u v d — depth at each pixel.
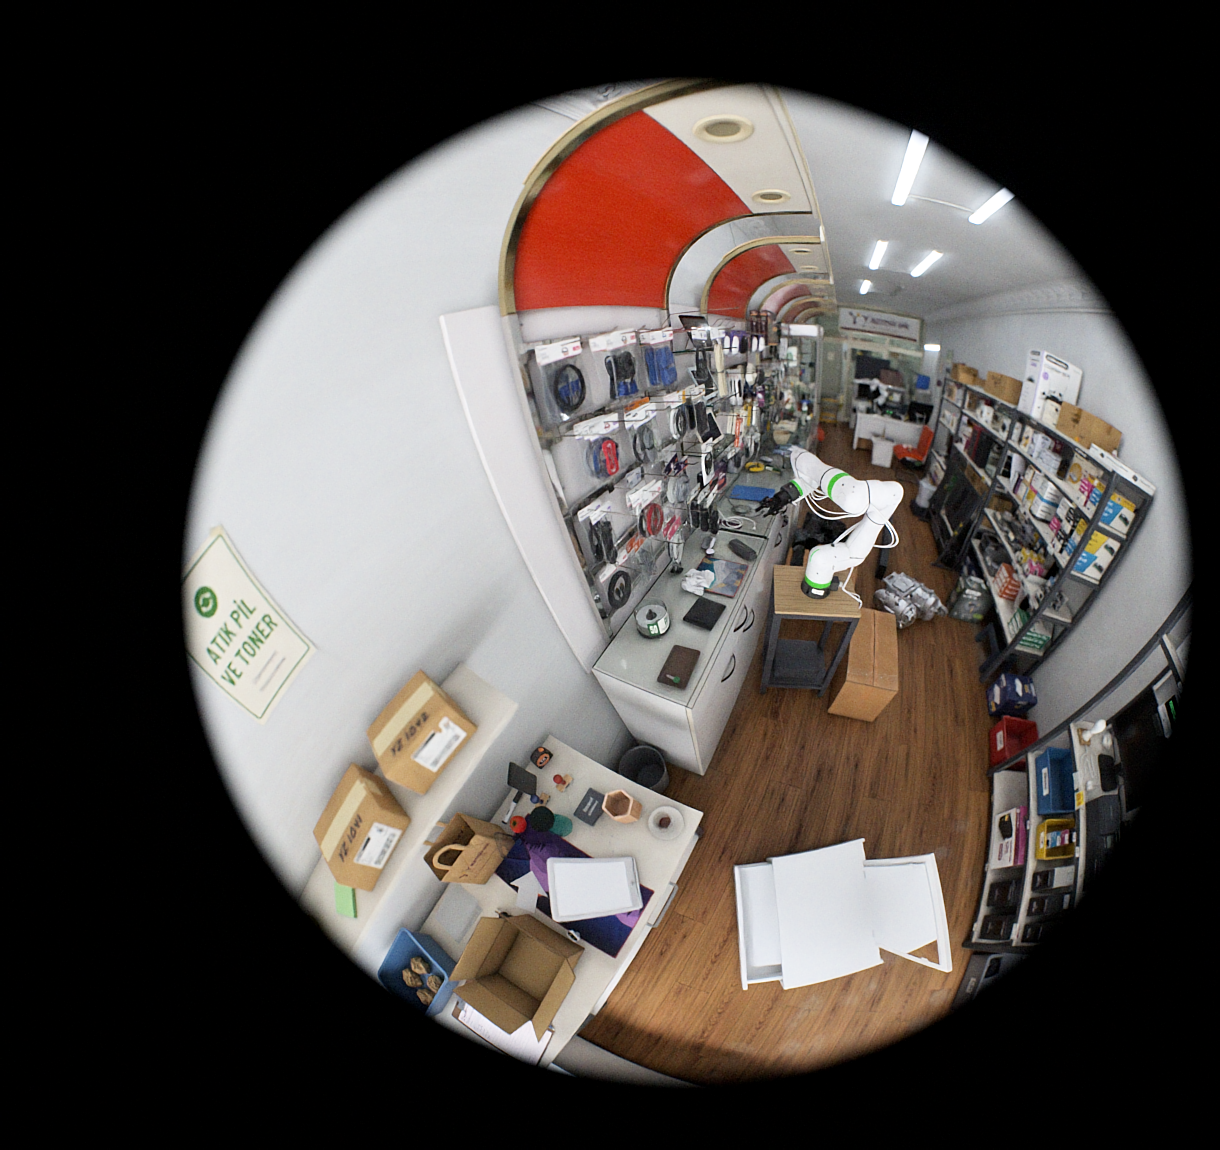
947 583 2.548
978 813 1.094
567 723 1.129
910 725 1.661
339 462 0.314
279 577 0.243
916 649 2.081
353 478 0.349
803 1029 0.426
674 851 0.710
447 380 0.458
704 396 1.270
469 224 0.291
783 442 2.661
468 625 0.673
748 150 0.249
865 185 0.653
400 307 0.290
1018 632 1.434
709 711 1.264
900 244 1.314
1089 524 0.786
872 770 1.508
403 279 0.260
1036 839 0.595
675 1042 0.435
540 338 0.603
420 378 0.403
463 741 0.495
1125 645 0.600
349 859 0.206
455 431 0.522
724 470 1.622
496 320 0.478
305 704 0.287
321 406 0.245
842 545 1.377
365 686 0.422
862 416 4.819
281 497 0.224
